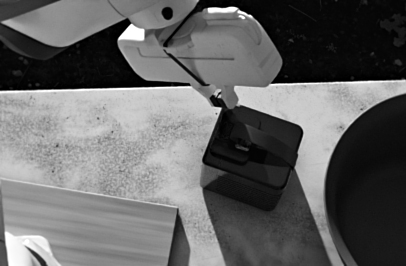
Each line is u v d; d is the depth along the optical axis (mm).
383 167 926
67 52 1813
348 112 967
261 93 972
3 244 526
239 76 741
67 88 1771
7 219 877
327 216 757
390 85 985
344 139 795
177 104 961
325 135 953
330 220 758
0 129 936
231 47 712
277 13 1883
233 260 884
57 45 629
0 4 545
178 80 814
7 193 889
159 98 963
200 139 943
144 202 892
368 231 900
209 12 714
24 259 633
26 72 1786
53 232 873
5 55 1800
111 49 1822
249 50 704
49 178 914
